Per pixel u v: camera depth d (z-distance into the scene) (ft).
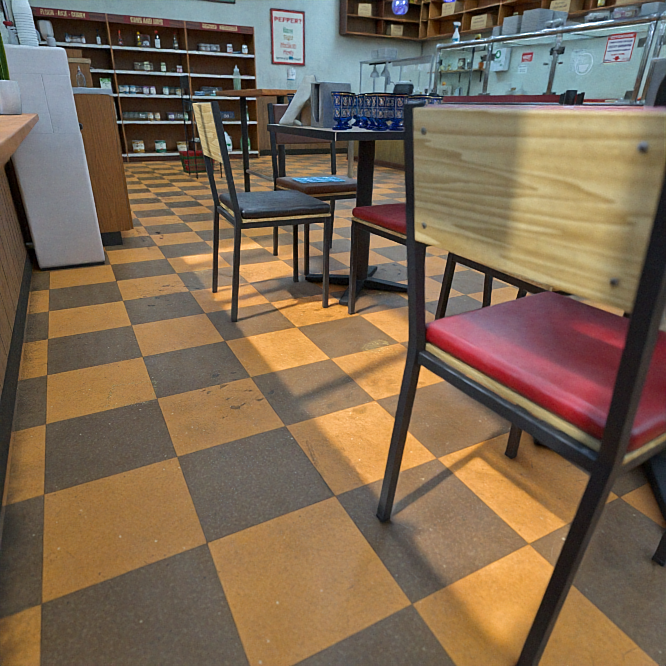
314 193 7.959
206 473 3.919
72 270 8.550
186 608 2.869
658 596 2.997
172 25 22.676
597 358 2.578
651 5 13.234
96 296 7.432
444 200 2.312
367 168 7.141
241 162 24.948
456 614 2.866
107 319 6.654
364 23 28.117
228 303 7.270
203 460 4.061
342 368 5.531
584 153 1.655
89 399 4.861
